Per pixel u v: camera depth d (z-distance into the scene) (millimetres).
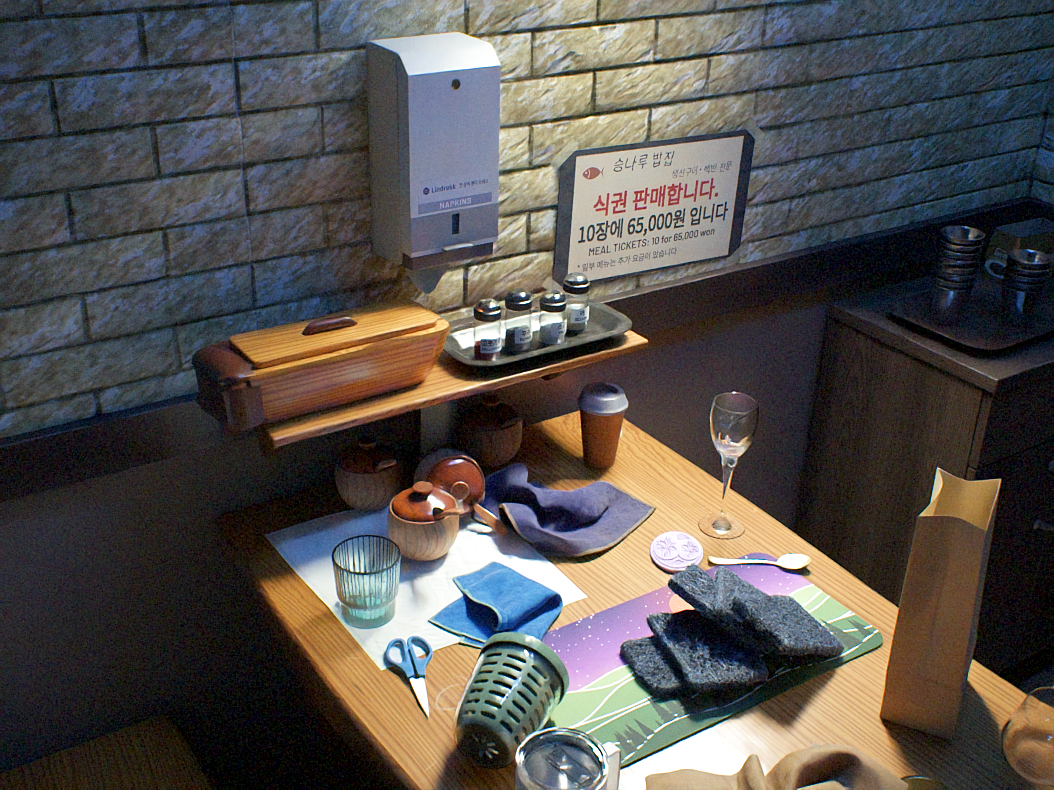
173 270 1635
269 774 2079
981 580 1376
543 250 1970
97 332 1609
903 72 2262
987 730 1425
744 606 1475
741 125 2090
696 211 2106
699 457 2369
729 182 2122
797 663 1516
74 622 1759
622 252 2050
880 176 2340
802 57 2106
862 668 1516
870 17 2157
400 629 1556
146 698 1879
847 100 2210
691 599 1497
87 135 1508
